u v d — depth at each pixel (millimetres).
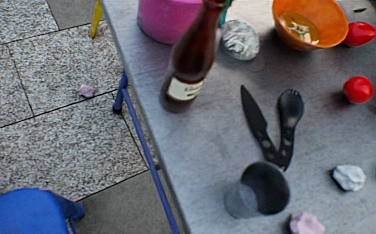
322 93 611
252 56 605
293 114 571
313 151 548
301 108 576
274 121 559
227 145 519
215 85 567
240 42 585
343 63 659
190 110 534
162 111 522
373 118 610
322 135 567
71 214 719
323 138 565
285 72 615
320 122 579
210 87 563
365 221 510
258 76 597
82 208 906
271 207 436
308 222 464
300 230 451
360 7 755
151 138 512
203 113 536
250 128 542
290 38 584
